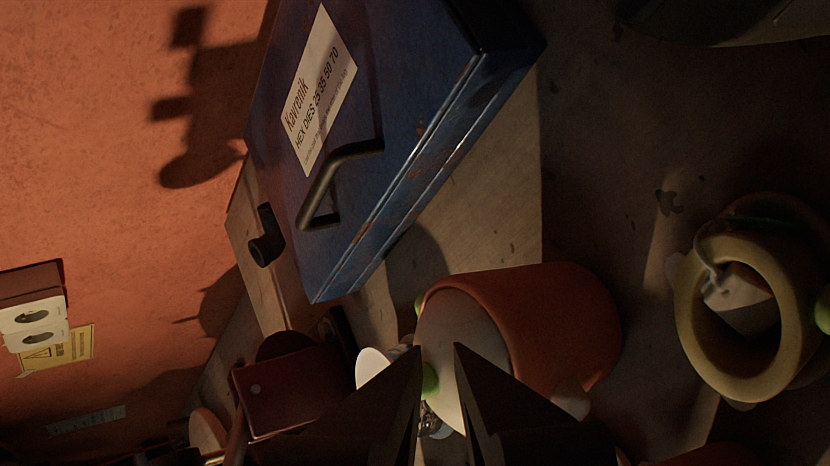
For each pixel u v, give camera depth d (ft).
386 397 0.508
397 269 1.493
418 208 1.314
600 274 0.913
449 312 0.885
